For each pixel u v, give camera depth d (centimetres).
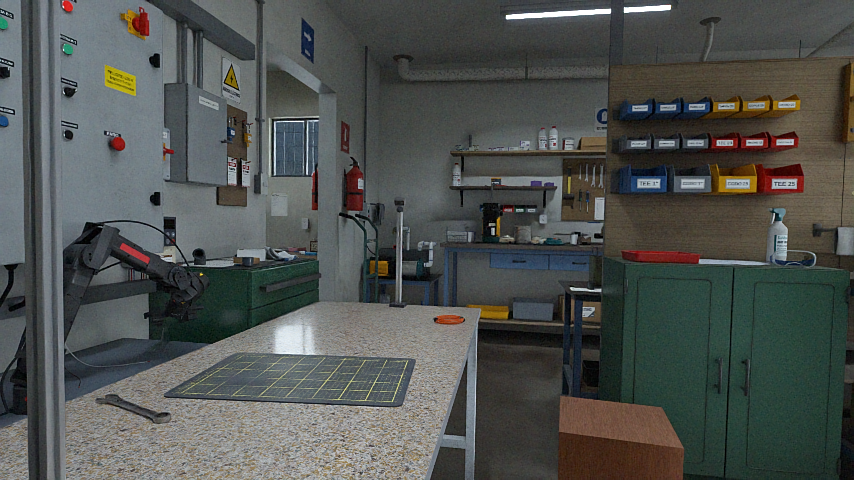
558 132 457.2
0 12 105.2
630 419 168.6
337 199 380.8
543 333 464.3
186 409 80.9
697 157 224.2
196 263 189.4
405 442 70.2
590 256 286.6
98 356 149.8
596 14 344.8
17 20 108.9
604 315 227.7
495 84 466.3
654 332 187.1
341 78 382.7
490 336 447.8
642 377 188.6
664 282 185.8
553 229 461.3
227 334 180.0
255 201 260.8
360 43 425.7
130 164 142.0
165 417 75.4
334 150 375.1
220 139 210.5
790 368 178.8
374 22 380.6
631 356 189.0
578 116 453.3
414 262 432.3
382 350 120.9
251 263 187.9
